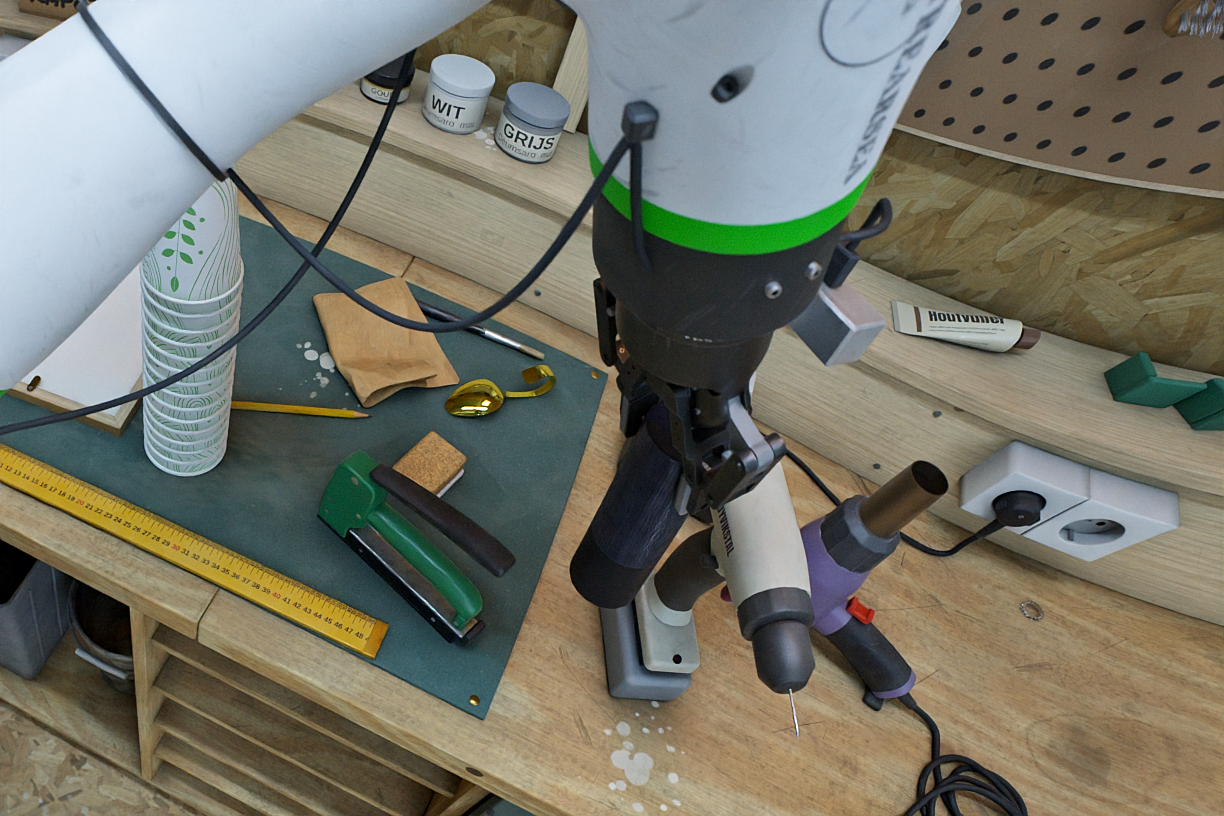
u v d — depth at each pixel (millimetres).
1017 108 633
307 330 933
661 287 304
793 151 227
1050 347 744
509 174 834
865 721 732
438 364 908
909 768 710
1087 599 790
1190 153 615
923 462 583
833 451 861
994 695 742
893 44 199
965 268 753
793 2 190
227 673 1002
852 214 775
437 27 309
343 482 754
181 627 810
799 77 206
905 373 735
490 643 770
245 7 292
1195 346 718
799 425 864
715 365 340
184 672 1159
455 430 874
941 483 579
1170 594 771
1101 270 703
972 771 704
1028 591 795
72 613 1414
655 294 309
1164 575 759
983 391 717
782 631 526
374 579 798
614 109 258
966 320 731
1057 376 726
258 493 839
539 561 807
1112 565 775
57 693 1608
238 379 901
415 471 815
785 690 526
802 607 523
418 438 869
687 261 284
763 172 236
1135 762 709
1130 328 726
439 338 930
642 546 505
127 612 1644
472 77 818
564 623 783
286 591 787
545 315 957
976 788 676
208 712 1134
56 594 1473
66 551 818
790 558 538
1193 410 694
